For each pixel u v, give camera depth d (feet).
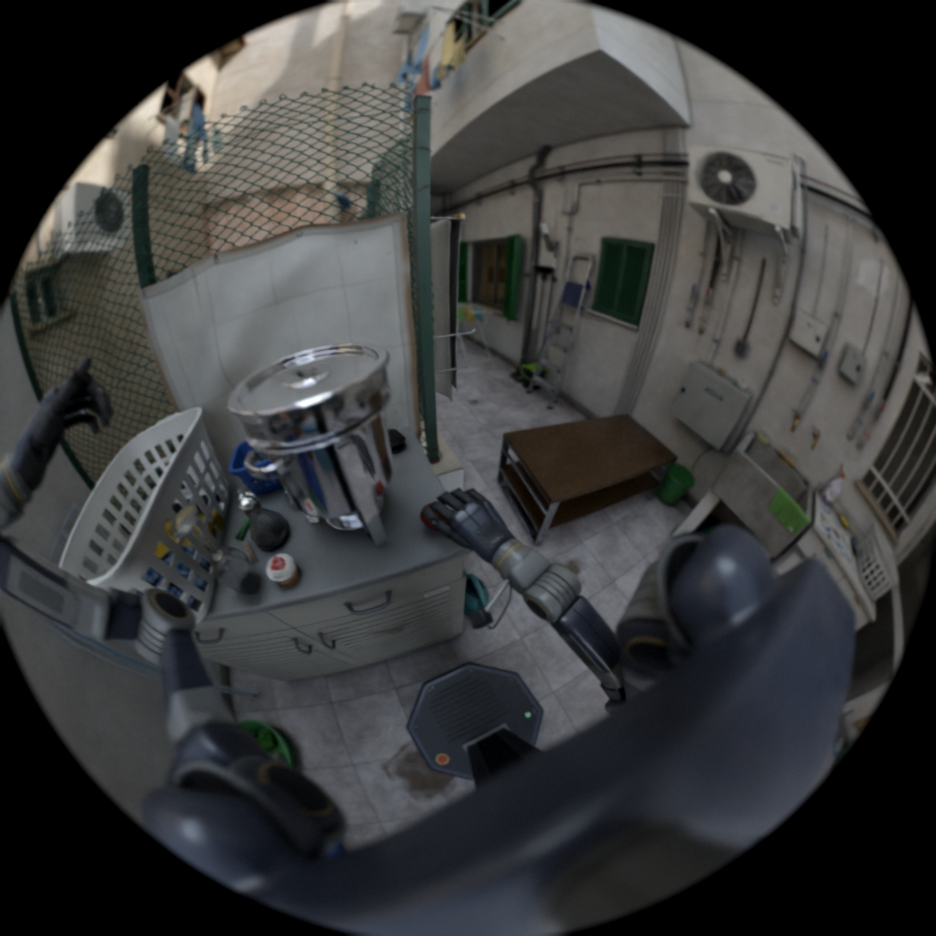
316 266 1.666
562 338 8.919
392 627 2.388
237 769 0.202
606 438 5.541
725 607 0.344
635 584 4.347
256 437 0.979
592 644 0.973
